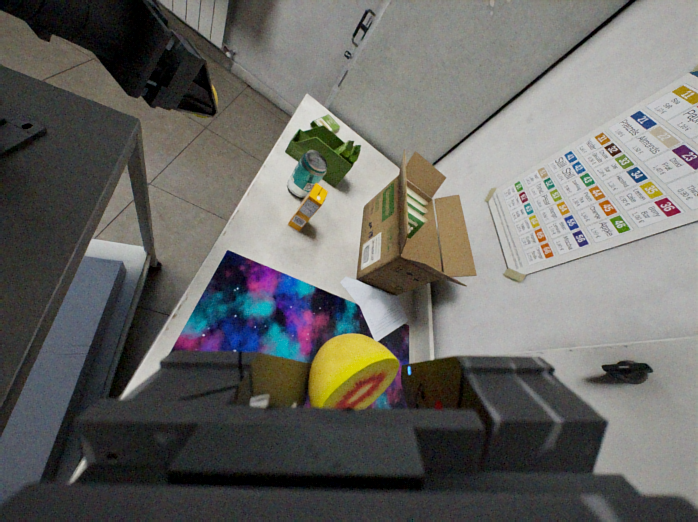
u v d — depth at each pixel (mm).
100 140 422
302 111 759
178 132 1417
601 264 411
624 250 394
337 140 650
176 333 348
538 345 435
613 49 565
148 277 1055
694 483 218
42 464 547
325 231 609
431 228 650
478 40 663
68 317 662
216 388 55
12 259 307
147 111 1354
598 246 422
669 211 367
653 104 446
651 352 272
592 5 581
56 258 332
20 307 296
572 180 509
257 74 1892
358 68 755
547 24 619
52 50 1184
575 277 434
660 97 441
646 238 378
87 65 1257
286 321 453
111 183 415
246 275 442
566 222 483
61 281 327
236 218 477
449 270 556
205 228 1289
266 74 1884
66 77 1174
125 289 832
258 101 1947
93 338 675
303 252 542
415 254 663
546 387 57
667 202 373
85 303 692
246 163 1626
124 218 1088
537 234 521
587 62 609
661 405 251
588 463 50
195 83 259
